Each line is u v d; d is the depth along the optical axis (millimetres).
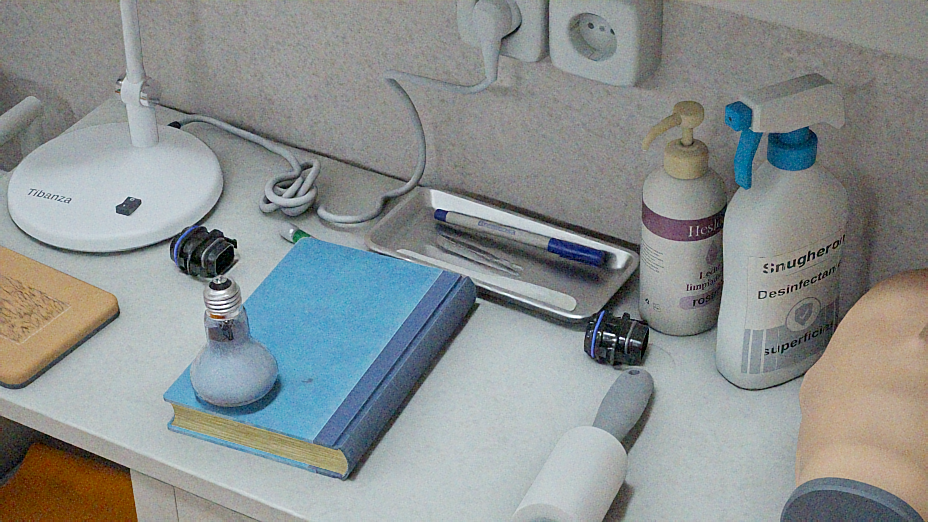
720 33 1530
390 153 1771
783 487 1439
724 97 1559
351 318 1557
